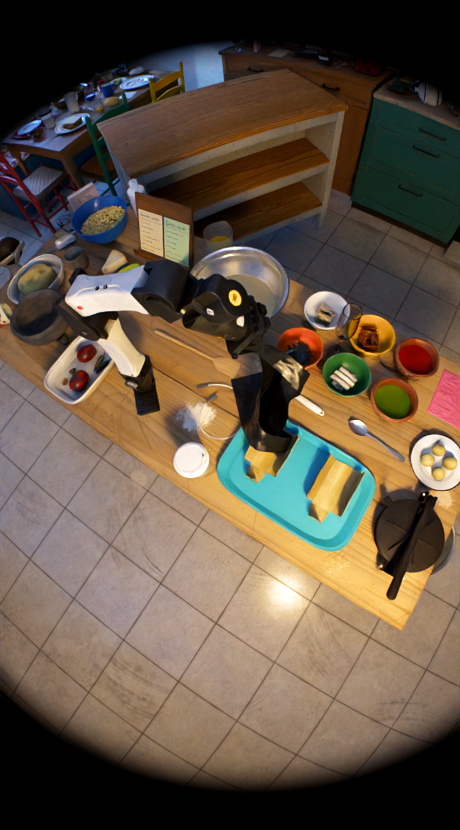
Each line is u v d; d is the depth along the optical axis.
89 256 1.217
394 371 1.023
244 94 1.585
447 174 1.797
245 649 1.551
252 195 1.824
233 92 1.598
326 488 0.908
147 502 1.797
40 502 1.808
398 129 1.725
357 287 2.212
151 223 1.103
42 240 2.473
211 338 1.080
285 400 0.826
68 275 1.191
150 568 1.686
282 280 1.034
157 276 0.486
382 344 1.035
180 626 1.592
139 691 1.490
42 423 1.963
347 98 1.839
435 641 1.524
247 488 0.918
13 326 0.970
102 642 1.569
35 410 1.992
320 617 1.589
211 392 1.018
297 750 1.380
